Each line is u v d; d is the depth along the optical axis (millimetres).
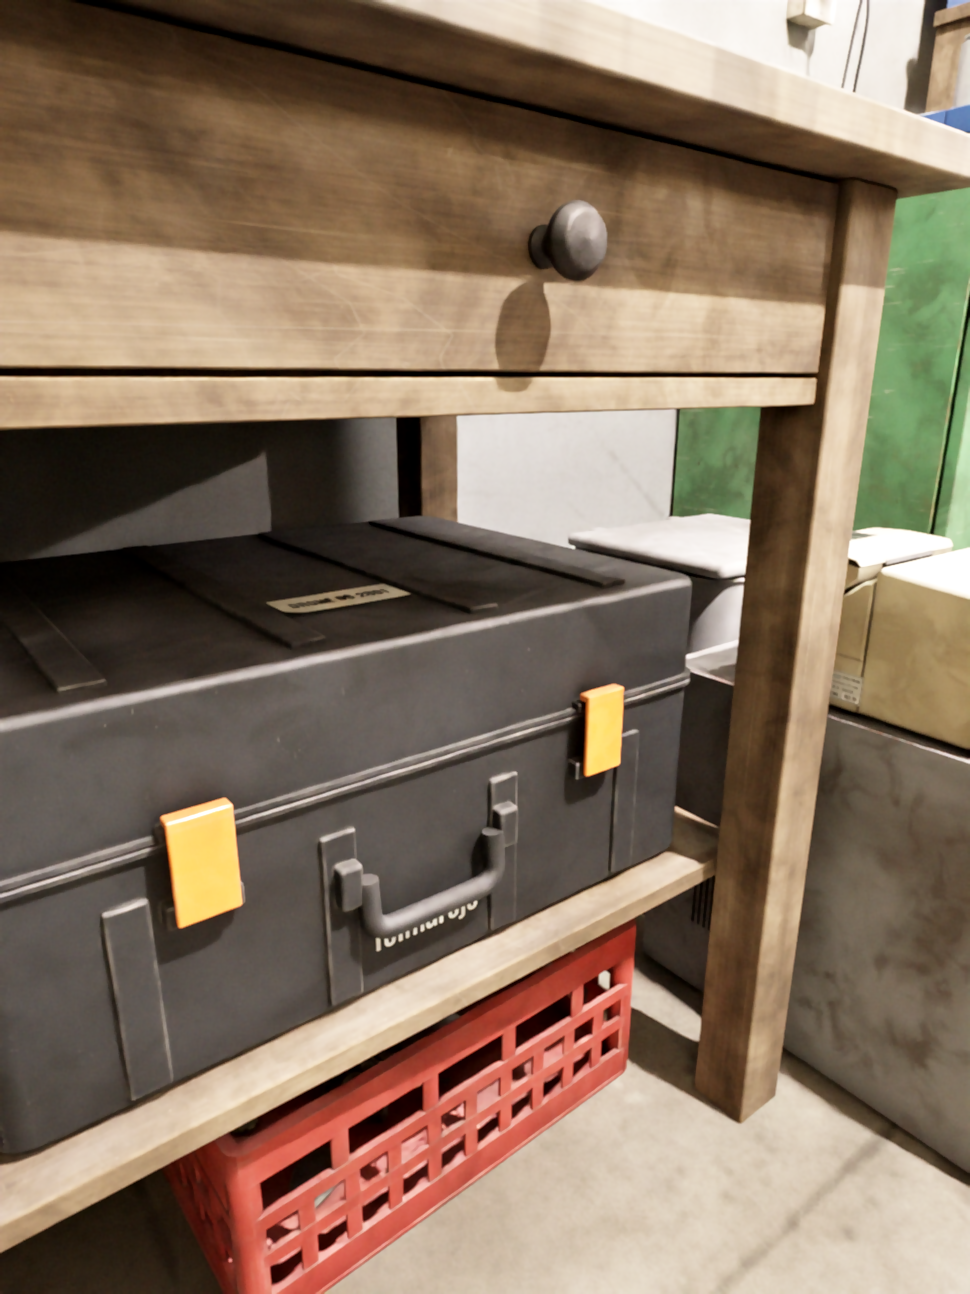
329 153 340
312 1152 734
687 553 1016
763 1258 655
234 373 860
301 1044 533
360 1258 646
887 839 718
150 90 297
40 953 427
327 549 758
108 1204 696
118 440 883
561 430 1246
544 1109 756
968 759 656
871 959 751
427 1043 640
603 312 448
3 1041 427
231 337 335
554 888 660
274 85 322
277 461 994
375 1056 806
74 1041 449
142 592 622
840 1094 805
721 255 491
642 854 720
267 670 466
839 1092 807
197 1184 635
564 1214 689
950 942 690
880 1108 773
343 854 522
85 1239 668
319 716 492
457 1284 636
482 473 1178
